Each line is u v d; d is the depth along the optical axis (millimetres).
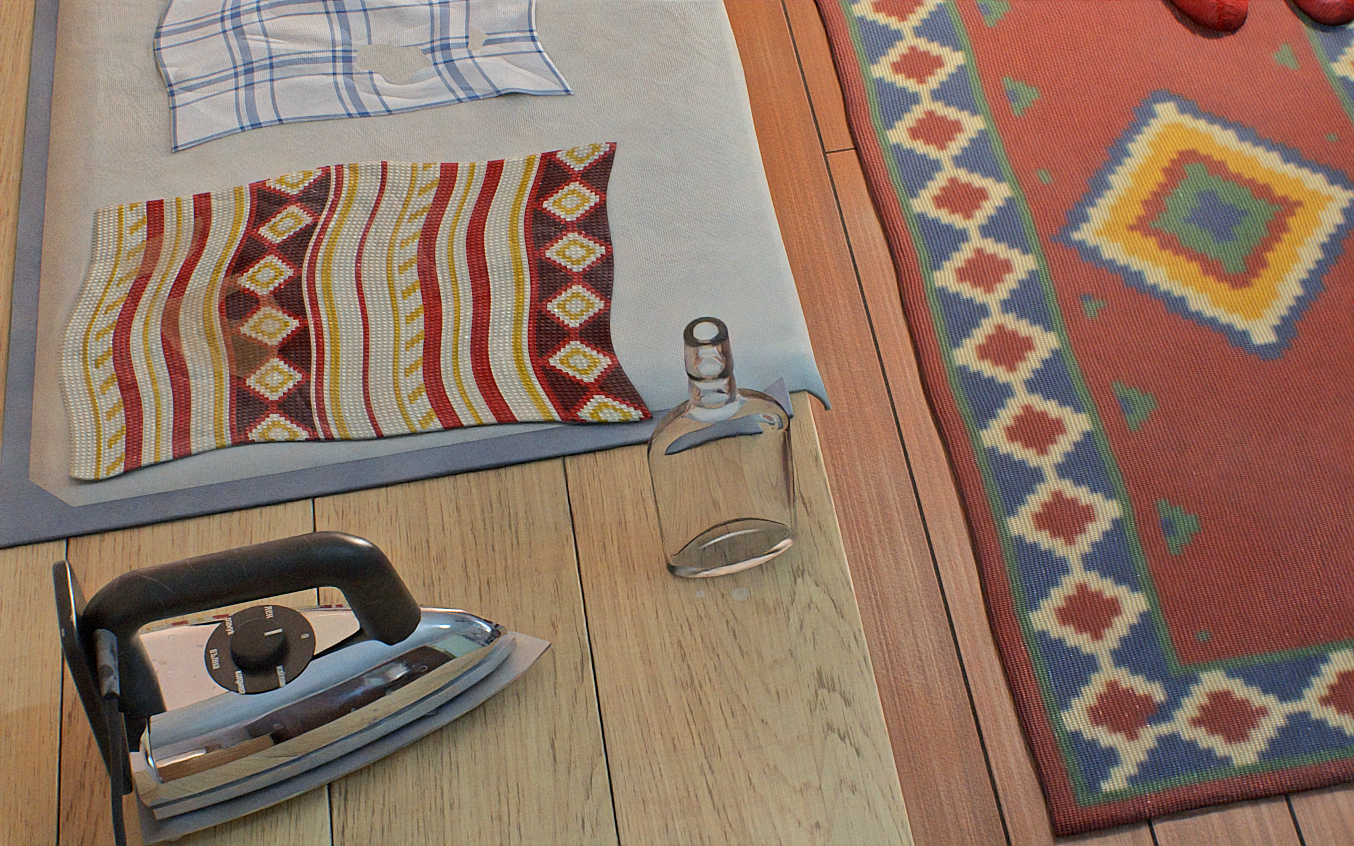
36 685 1568
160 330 1764
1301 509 2577
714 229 1781
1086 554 2565
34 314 1793
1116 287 2819
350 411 1692
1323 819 2328
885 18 3180
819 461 1634
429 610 1490
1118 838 2337
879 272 2877
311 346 1738
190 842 1476
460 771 1494
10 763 1528
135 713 1449
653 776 1479
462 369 1709
